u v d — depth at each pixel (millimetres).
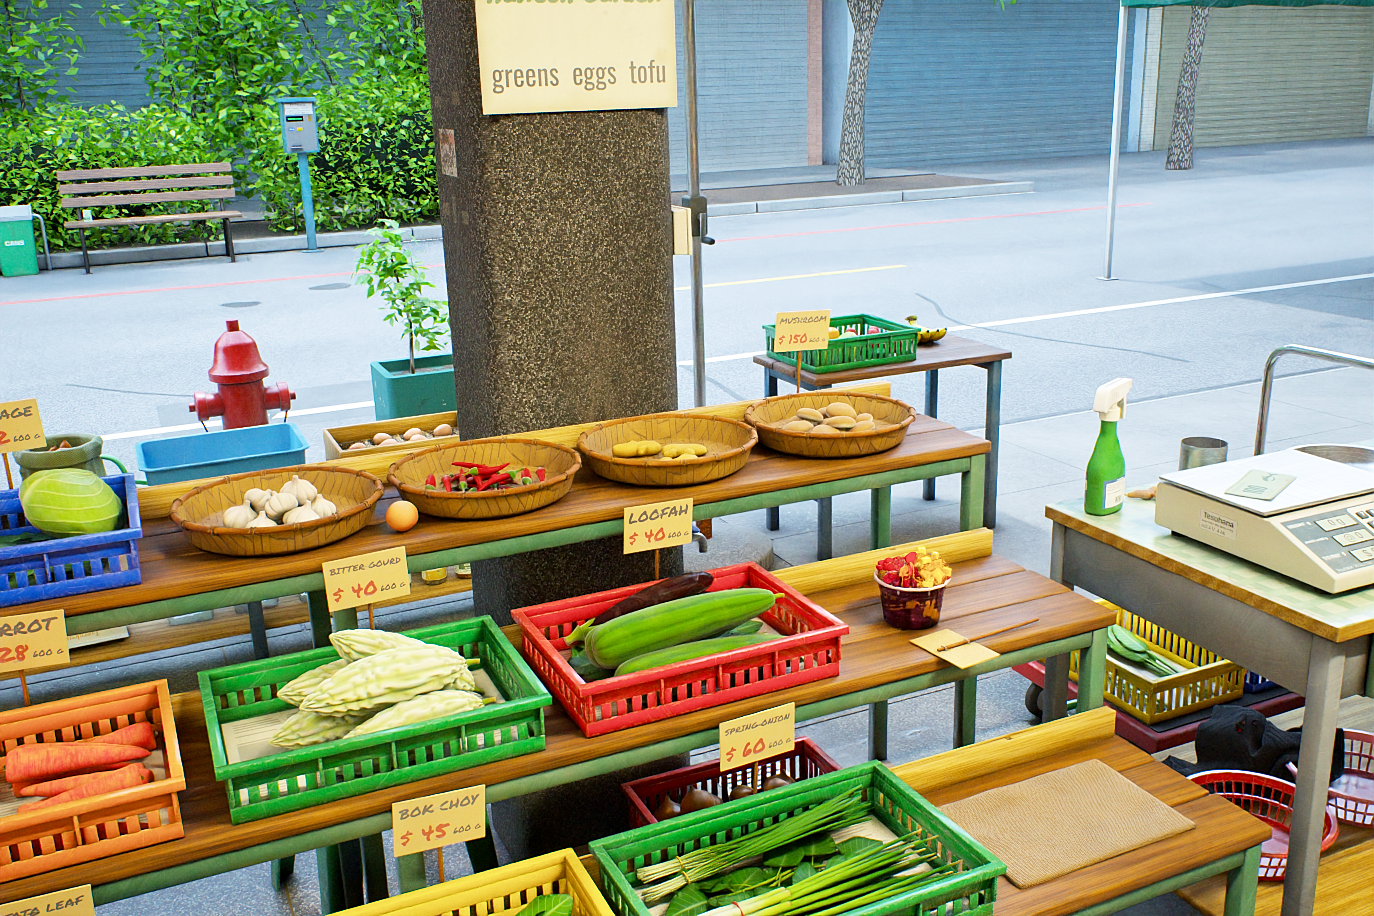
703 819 1696
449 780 1566
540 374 2199
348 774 1523
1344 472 2050
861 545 4276
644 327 2260
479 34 2008
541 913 1517
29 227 11352
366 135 13117
